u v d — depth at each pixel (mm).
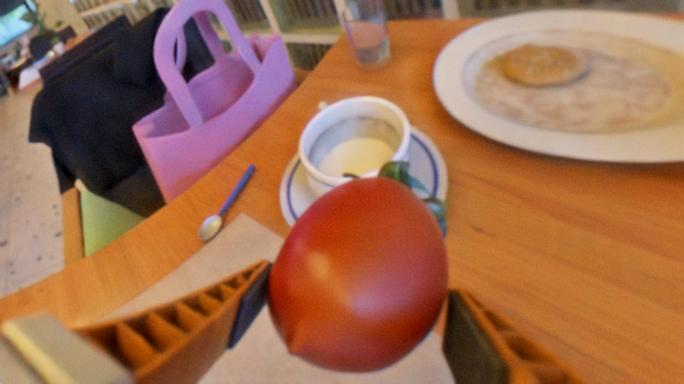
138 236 297
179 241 255
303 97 309
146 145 445
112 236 431
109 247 305
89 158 719
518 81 78
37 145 2900
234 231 219
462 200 79
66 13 3123
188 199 304
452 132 112
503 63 94
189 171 424
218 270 192
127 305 211
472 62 121
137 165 717
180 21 392
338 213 54
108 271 270
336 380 63
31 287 300
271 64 412
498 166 69
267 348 105
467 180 83
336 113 191
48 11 4418
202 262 211
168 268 231
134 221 496
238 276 65
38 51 2803
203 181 315
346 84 264
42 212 1729
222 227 237
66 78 786
